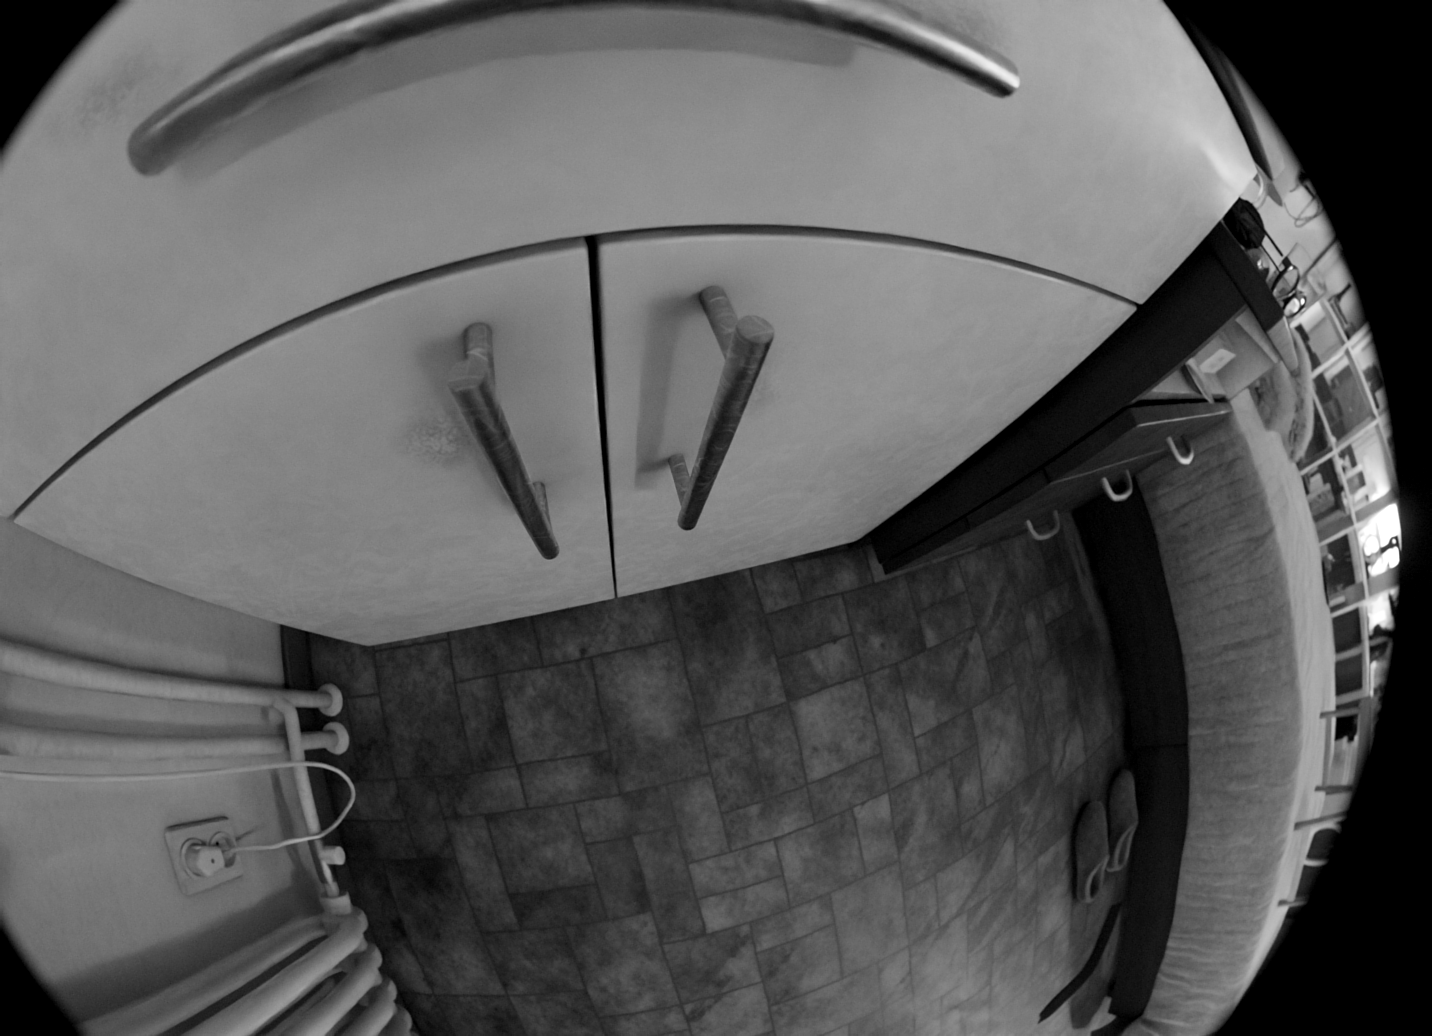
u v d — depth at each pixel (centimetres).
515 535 32.8
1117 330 20.2
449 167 8.2
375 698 63.2
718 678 67.4
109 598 25.3
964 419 30.6
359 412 15.8
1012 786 61.5
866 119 8.3
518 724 63.8
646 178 10.0
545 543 24.0
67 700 16.1
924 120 8.0
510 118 7.4
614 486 29.0
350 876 52.2
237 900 28.3
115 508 13.0
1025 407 30.4
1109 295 15.8
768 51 6.4
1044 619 72.3
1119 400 22.1
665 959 52.3
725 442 17.8
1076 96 5.1
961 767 63.1
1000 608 72.7
